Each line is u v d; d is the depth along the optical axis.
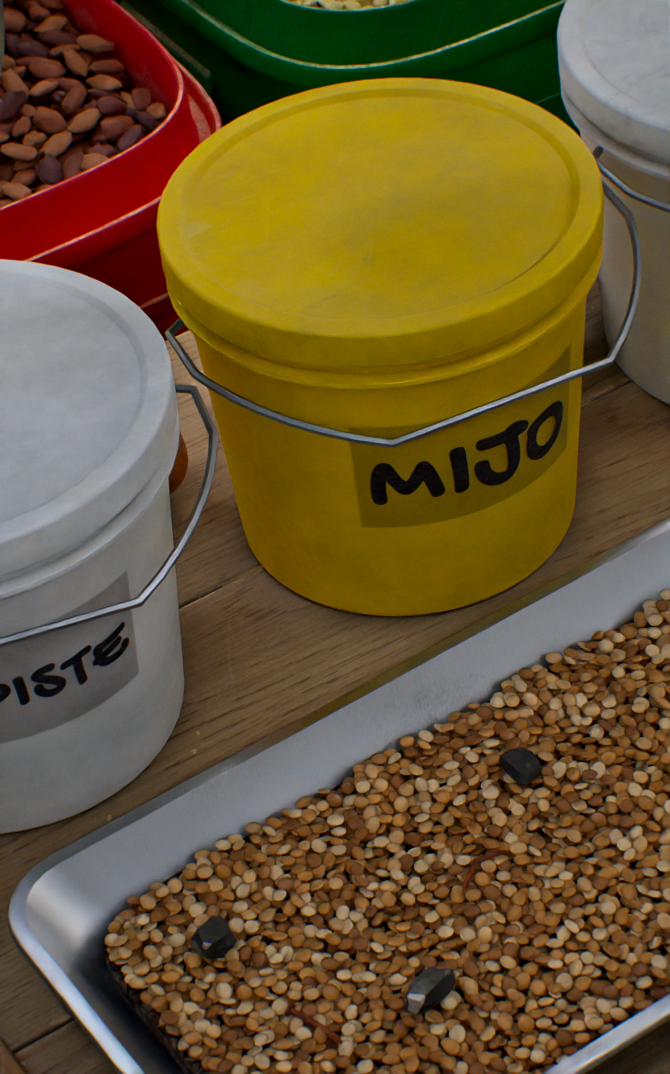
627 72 1.138
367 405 1.049
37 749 1.033
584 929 0.983
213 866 1.021
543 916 0.987
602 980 0.969
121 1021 0.976
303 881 1.015
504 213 1.070
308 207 1.084
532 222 1.064
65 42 1.506
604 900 0.991
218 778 1.031
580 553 1.157
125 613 1.020
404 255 1.054
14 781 1.042
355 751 1.057
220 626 1.144
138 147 1.383
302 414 1.062
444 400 1.050
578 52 1.149
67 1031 0.990
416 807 1.037
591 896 0.995
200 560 1.177
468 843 1.020
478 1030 0.952
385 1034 0.955
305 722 1.048
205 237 1.077
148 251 1.407
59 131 1.437
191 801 1.027
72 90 1.449
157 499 1.018
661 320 1.188
